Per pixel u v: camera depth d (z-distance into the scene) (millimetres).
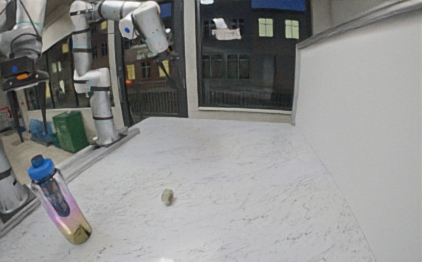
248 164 699
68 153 2304
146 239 352
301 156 733
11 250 163
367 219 284
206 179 610
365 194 323
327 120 635
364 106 367
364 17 270
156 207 467
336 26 437
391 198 217
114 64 1862
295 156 738
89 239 314
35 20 188
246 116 1734
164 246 338
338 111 536
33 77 222
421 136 153
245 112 1721
